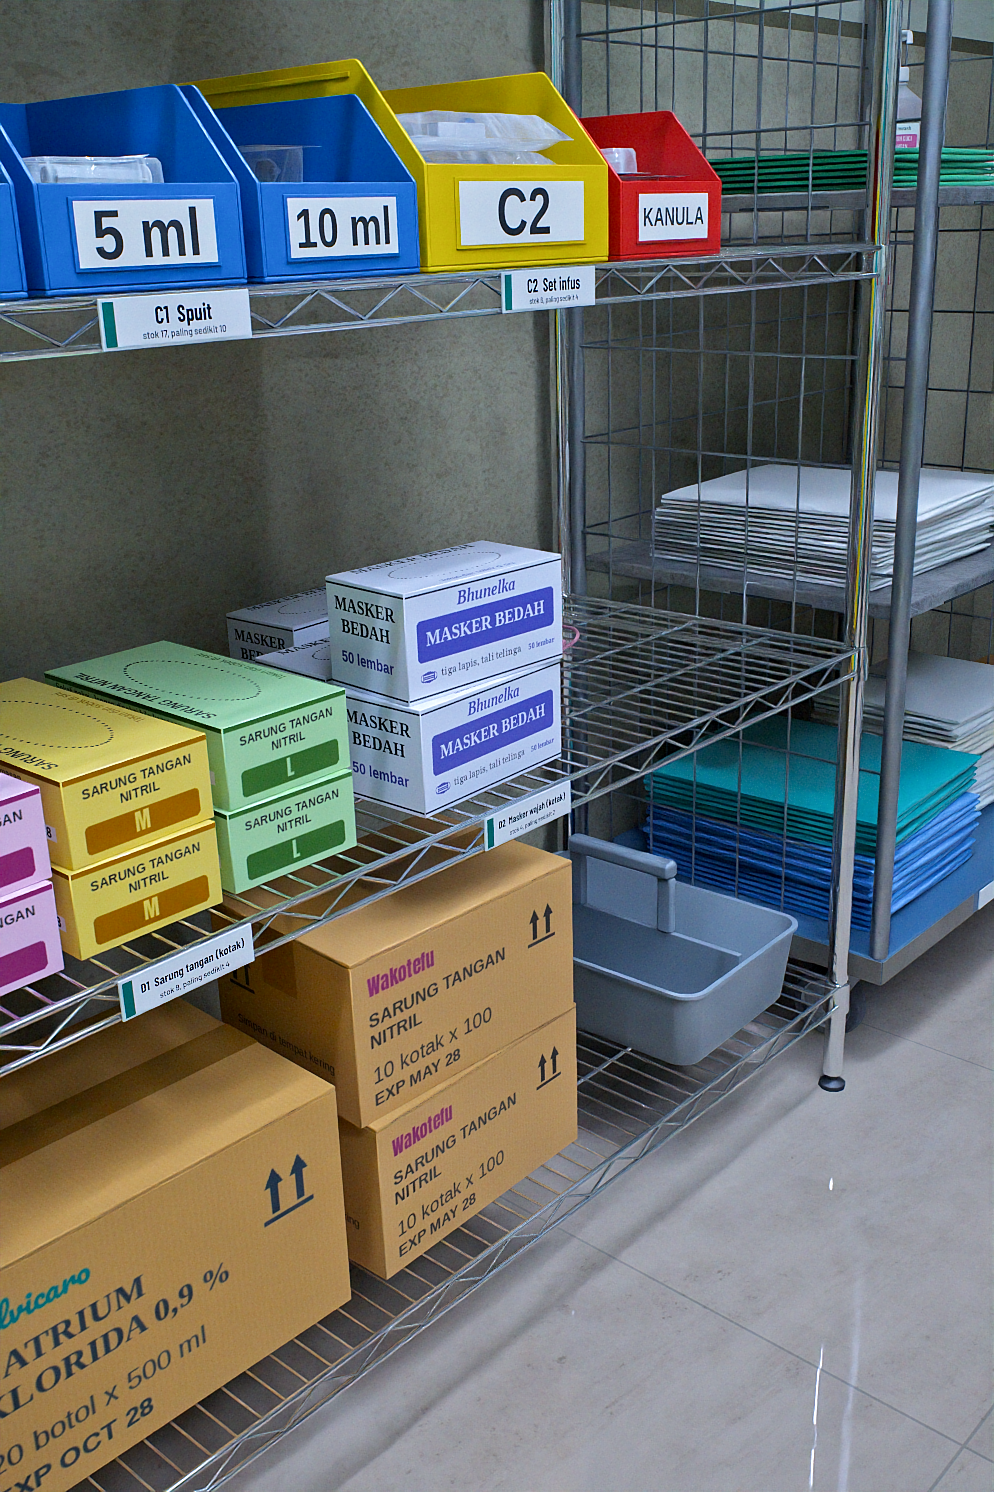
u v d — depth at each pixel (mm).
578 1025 1728
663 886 1722
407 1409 1382
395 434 1725
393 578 1220
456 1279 1339
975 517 1891
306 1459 1329
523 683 1290
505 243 1137
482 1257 1359
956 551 1883
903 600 1665
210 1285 1179
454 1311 1505
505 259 1142
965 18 2514
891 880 1786
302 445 1624
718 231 1339
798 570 1823
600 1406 1379
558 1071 1473
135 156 980
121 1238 1102
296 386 1601
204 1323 1183
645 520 2126
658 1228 1619
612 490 2054
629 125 1373
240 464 1566
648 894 1901
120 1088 1239
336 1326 1489
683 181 1287
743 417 2259
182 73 1419
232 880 1092
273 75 1145
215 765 1073
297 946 1271
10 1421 1064
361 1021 1247
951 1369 1410
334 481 1669
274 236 973
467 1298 1522
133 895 1022
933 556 1835
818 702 2261
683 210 1292
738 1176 1702
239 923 1051
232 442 1553
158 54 1396
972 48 2553
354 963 1227
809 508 1798
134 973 988
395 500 1747
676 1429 1350
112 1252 1099
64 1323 1081
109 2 1348
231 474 1560
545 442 1927
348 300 1630
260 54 1480
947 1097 1841
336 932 1281
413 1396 1397
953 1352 1431
